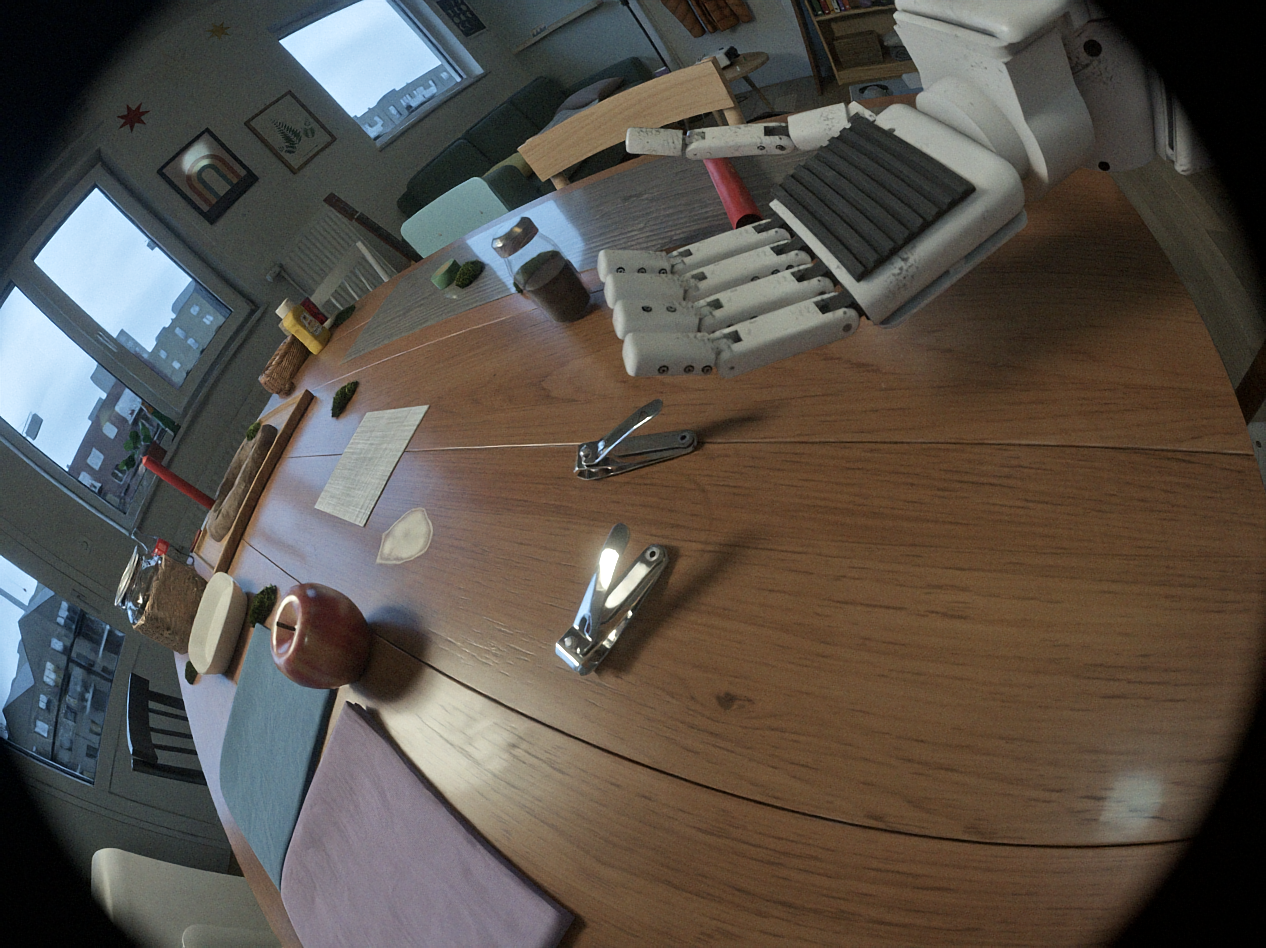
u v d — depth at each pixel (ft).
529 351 1.244
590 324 1.159
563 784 0.595
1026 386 0.528
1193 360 0.355
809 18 6.295
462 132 8.140
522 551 0.872
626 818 0.529
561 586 0.785
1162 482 0.351
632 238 1.307
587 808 0.560
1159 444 0.368
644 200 1.430
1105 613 0.348
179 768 1.608
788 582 0.597
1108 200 0.537
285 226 5.665
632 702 0.618
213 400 5.147
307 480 1.752
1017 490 0.481
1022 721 0.357
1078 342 0.499
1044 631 0.388
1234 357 1.519
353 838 0.689
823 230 0.500
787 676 0.535
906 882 0.331
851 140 0.497
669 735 0.567
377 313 2.545
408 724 0.795
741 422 0.769
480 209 3.122
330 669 0.822
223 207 4.705
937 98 0.371
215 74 3.773
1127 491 0.383
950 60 0.324
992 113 0.328
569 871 0.515
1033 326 0.556
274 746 0.974
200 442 5.022
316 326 3.018
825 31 6.405
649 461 0.813
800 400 0.731
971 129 0.363
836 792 0.431
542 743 0.647
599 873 0.498
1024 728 0.352
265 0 3.799
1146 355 0.416
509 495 0.974
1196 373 0.347
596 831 0.535
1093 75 0.223
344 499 1.416
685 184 1.357
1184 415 0.350
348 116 6.052
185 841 3.889
